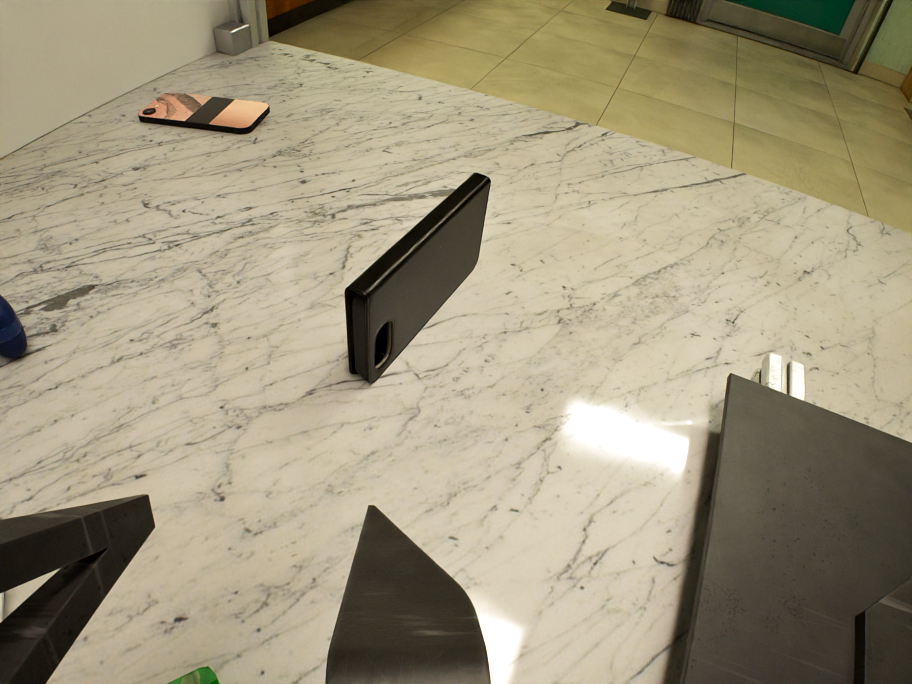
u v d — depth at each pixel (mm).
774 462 334
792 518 308
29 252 454
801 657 253
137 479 325
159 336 404
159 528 306
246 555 302
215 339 408
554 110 2468
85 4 573
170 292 437
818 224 612
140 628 268
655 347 446
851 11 3539
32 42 534
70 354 384
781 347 461
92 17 588
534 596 303
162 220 500
